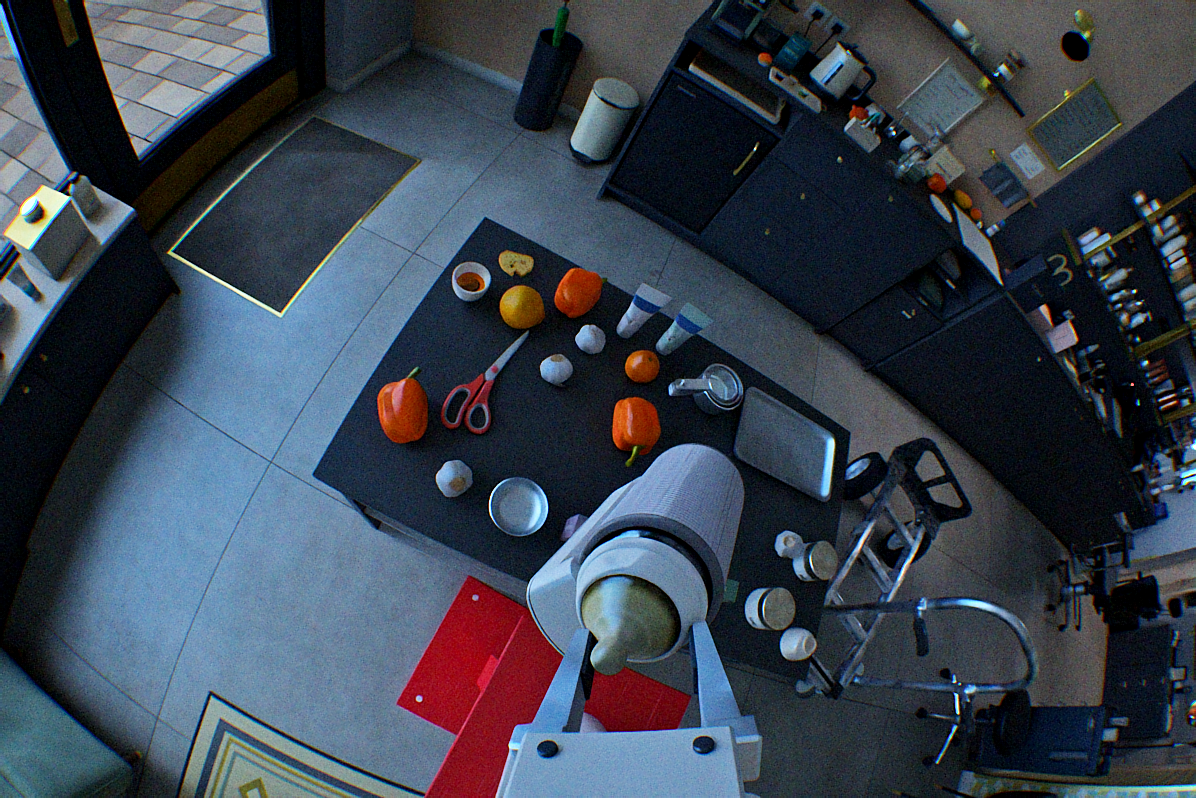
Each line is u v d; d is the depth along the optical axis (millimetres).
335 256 1514
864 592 1895
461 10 1740
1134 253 1339
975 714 1965
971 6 1009
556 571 242
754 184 1698
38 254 608
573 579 234
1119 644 2915
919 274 1894
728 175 1709
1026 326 1632
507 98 2085
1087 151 1163
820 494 900
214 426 1197
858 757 1620
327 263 1495
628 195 1970
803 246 1859
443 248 1682
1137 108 871
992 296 1643
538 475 714
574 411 769
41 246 609
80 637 810
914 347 2055
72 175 657
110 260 862
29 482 763
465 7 1722
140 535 1004
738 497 311
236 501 1166
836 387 2225
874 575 1622
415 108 1862
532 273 825
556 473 725
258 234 1418
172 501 1079
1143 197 1070
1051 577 2724
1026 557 2601
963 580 2210
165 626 960
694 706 1469
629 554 210
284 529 1201
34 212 566
